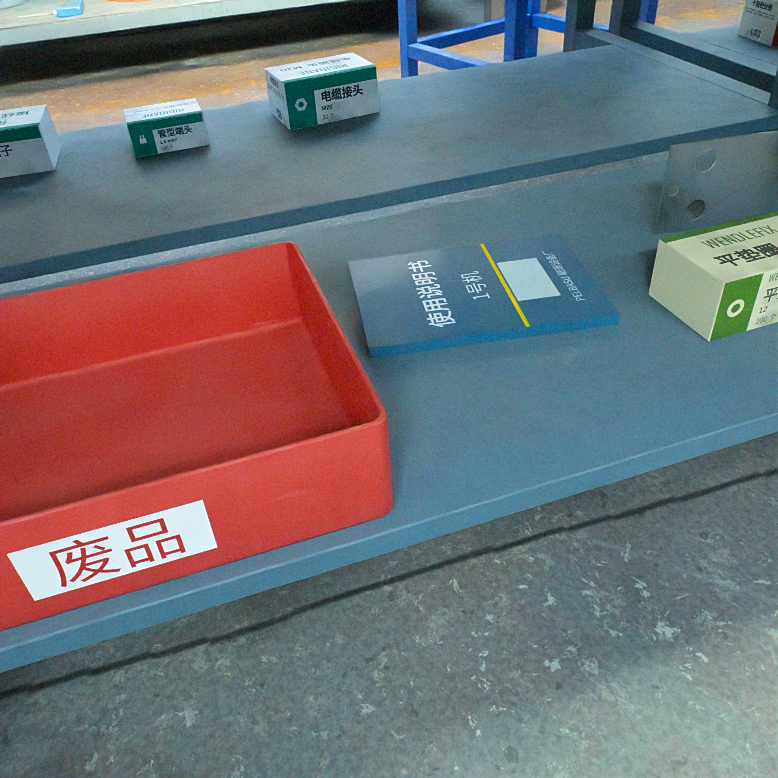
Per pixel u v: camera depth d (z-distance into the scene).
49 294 0.542
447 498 0.462
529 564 0.684
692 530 0.705
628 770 0.535
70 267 0.773
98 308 0.561
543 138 0.945
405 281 0.658
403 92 1.133
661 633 0.620
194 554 0.414
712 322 0.566
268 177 0.894
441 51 1.633
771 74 1.099
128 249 0.782
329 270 0.703
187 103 1.003
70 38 2.514
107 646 0.641
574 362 0.566
